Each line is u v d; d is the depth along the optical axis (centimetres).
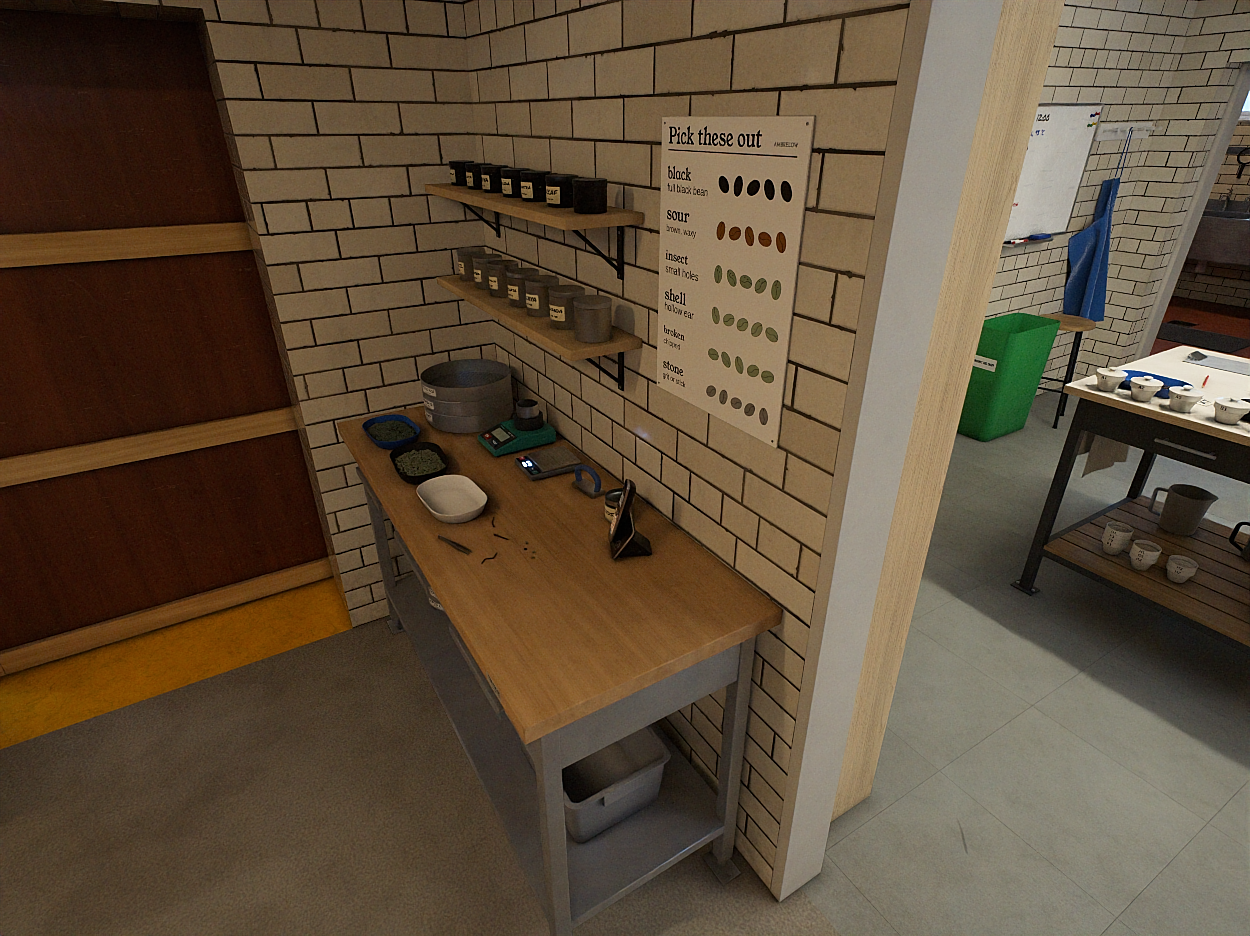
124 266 222.4
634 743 187.6
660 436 170.7
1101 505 356.2
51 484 235.1
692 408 155.8
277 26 187.1
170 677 248.4
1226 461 221.1
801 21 105.9
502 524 174.7
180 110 214.9
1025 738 223.3
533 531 171.7
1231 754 218.5
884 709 186.4
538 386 230.1
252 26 184.4
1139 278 465.1
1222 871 185.3
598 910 157.6
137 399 238.4
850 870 184.3
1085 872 184.4
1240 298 715.9
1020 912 175.2
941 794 204.8
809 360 121.3
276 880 182.6
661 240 149.1
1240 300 716.3
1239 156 688.7
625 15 142.3
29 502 233.9
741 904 176.4
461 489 190.6
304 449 260.1
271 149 196.9
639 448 181.3
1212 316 685.2
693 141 132.5
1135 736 224.4
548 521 176.0
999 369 402.8
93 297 221.4
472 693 213.9
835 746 159.0
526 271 192.7
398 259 226.5
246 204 212.7
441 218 228.6
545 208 159.8
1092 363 502.0
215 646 262.7
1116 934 170.9
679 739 203.5
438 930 171.1
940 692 240.8
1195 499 289.5
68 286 217.2
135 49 204.5
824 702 147.8
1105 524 294.6
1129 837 193.4
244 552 278.2
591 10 152.1
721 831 174.4
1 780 211.1
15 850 191.2
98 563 252.0
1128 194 453.3
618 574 155.4
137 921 174.1
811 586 135.7
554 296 170.2
